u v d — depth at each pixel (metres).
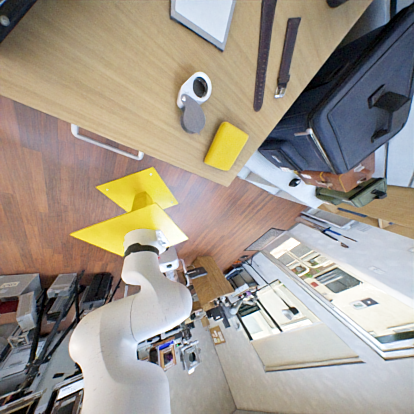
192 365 1.236
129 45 0.132
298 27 0.160
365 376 1.488
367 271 1.667
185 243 1.739
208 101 0.185
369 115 0.288
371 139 0.348
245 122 0.222
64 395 0.844
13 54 0.116
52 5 0.107
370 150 0.387
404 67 0.235
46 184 0.765
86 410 0.147
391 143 0.507
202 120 0.184
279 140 0.388
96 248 1.273
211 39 0.143
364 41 0.221
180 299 0.269
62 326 2.455
